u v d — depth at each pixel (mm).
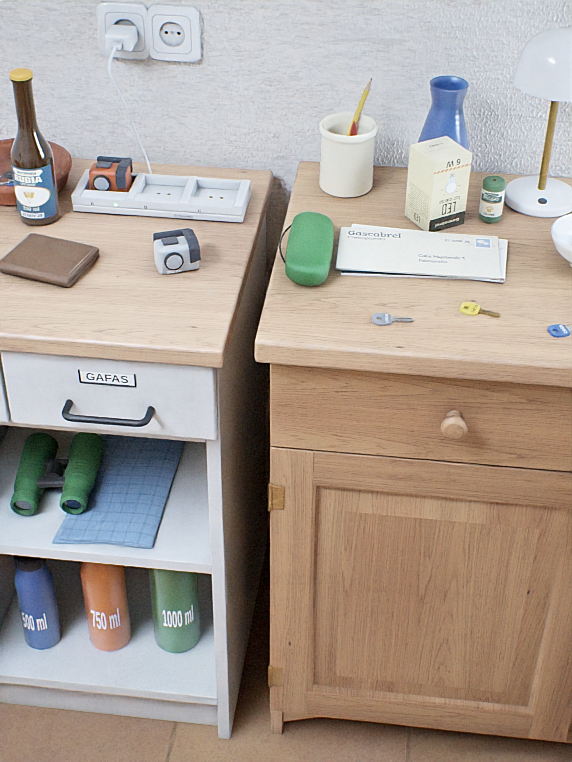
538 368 1416
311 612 1776
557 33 1576
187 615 1948
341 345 1438
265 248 1930
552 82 1569
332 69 1757
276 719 1977
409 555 1677
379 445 1559
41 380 1535
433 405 1507
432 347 1436
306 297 1523
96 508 1822
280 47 1746
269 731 2006
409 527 1644
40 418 1575
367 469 1587
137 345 1470
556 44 1565
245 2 1711
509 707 1859
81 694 2005
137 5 1722
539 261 1600
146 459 1916
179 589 1903
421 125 1794
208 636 2029
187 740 1990
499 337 1455
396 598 1734
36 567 1892
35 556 1777
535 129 1775
